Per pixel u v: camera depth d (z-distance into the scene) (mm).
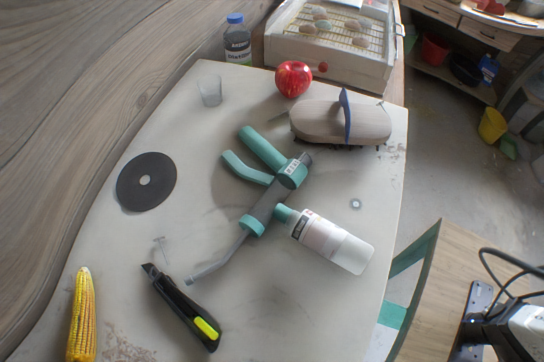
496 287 415
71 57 291
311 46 699
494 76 1740
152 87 542
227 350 341
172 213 449
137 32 420
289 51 736
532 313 244
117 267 395
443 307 410
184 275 397
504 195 1500
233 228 438
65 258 390
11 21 212
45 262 334
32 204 295
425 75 2115
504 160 1668
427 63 1891
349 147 512
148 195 462
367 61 677
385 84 715
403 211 1447
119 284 380
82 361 271
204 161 502
